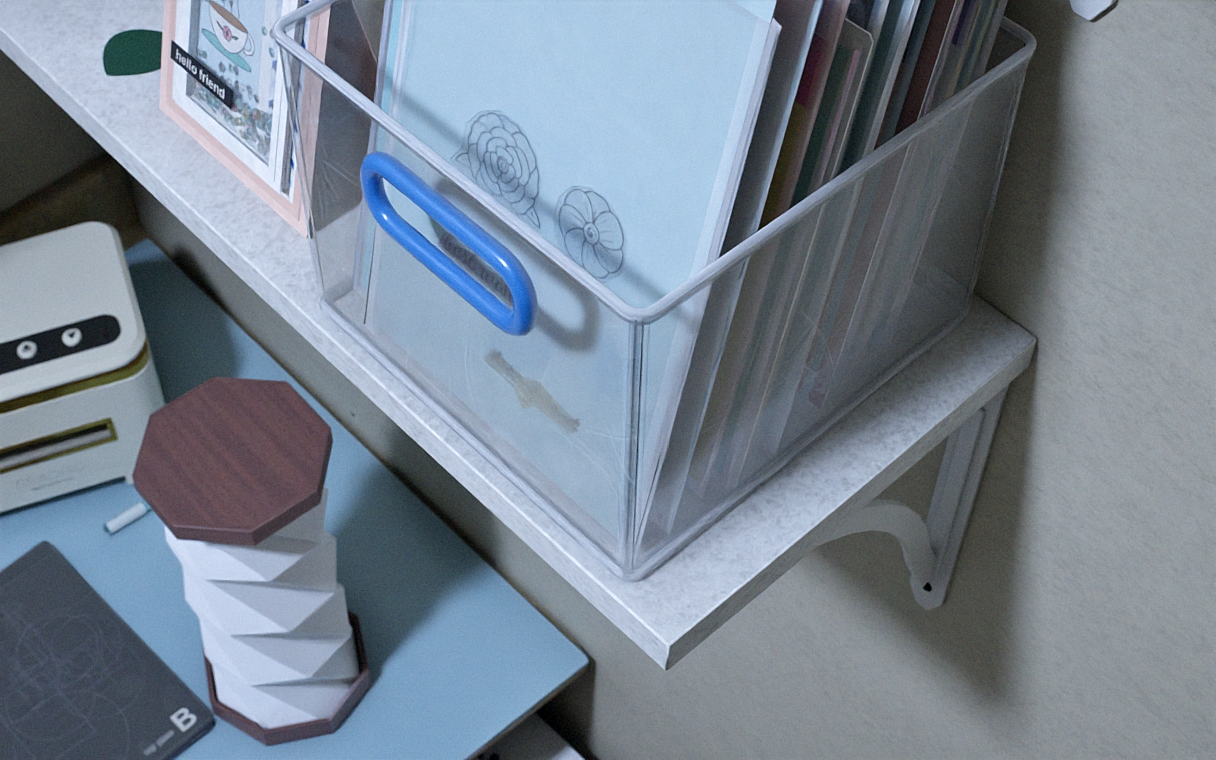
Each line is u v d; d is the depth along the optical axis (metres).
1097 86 0.633
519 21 0.585
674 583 0.651
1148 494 0.734
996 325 0.738
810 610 1.018
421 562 1.358
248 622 1.146
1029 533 0.814
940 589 0.892
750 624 1.087
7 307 1.319
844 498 0.677
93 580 1.338
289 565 1.108
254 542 1.051
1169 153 0.623
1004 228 0.715
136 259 1.563
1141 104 0.621
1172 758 0.820
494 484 0.679
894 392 0.713
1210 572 0.728
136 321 1.312
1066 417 0.749
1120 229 0.664
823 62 0.548
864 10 0.557
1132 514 0.749
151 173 0.791
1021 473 0.795
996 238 0.722
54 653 1.283
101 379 1.294
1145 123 0.625
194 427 1.093
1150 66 0.608
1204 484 0.703
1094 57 0.626
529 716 1.412
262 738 1.240
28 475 1.338
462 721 1.267
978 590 0.873
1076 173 0.666
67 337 1.295
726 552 0.660
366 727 1.262
